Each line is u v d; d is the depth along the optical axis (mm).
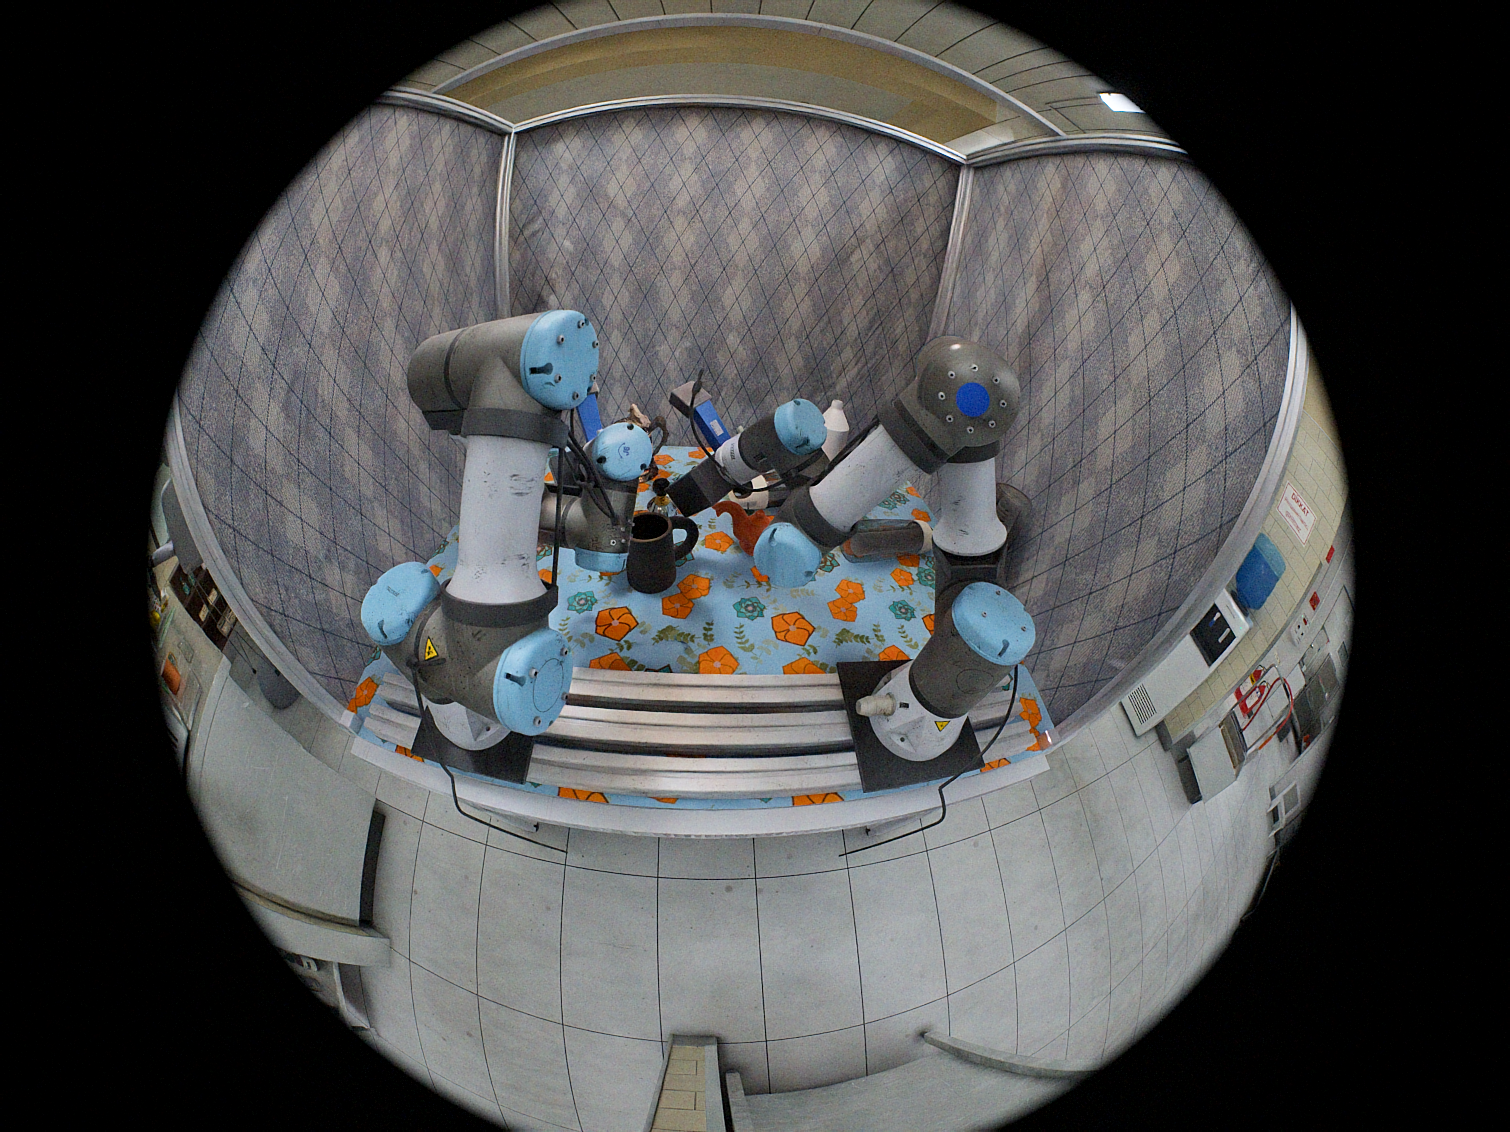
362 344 283
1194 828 629
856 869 920
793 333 822
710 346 836
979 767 375
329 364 227
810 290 741
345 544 348
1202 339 134
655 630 549
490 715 219
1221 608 744
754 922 782
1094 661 400
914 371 889
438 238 335
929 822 1035
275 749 290
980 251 541
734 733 404
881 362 875
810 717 428
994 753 394
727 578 649
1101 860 767
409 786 832
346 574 353
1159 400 249
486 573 213
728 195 557
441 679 215
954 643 302
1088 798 1013
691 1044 402
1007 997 439
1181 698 938
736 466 457
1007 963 560
